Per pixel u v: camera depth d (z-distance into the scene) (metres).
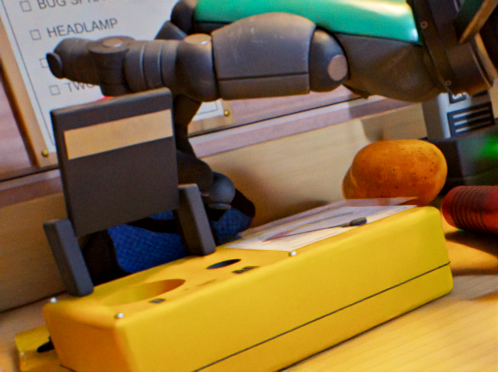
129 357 0.295
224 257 0.370
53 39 0.601
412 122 0.799
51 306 0.347
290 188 0.731
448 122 0.682
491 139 0.664
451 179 0.670
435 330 0.350
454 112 0.682
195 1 0.399
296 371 0.337
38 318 0.556
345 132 0.755
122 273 0.587
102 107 0.324
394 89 0.399
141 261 0.588
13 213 0.597
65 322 0.331
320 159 0.744
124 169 0.347
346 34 0.381
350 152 0.762
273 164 0.717
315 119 0.755
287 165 0.725
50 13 0.597
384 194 0.598
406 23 0.380
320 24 0.382
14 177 0.623
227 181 0.440
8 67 0.586
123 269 0.585
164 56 0.378
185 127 0.457
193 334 0.310
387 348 0.341
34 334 0.472
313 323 0.346
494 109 0.860
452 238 0.524
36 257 0.612
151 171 0.356
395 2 0.385
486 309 0.364
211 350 0.316
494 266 0.434
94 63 0.383
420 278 0.383
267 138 0.729
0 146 0.601
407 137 0.799
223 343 0.319
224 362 0.321
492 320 0.347
